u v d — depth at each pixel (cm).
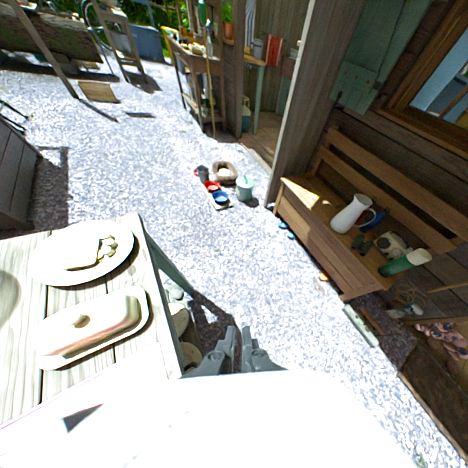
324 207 119.7
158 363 28.4
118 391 25.5
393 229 108.5
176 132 225.3
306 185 132.5
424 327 124.1
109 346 28.4
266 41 272.2
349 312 117.2
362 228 110.0
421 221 89.4
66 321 23.5
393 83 83.0
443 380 106.9
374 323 108.4
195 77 188.5
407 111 89.8
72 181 139.2
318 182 139.7
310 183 135.7
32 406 23.0
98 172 152.1
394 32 71.7
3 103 155.5
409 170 90.3
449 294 95.6
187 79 236.4
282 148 118.2
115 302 27.9
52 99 205.6
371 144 101.3
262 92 330.9
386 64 77.7
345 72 90.4
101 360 27.2
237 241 139.1
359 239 99.9
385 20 72.3
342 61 91.1
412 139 84.6
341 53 87.4
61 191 130.2
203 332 96.1
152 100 270.0
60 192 130.0
